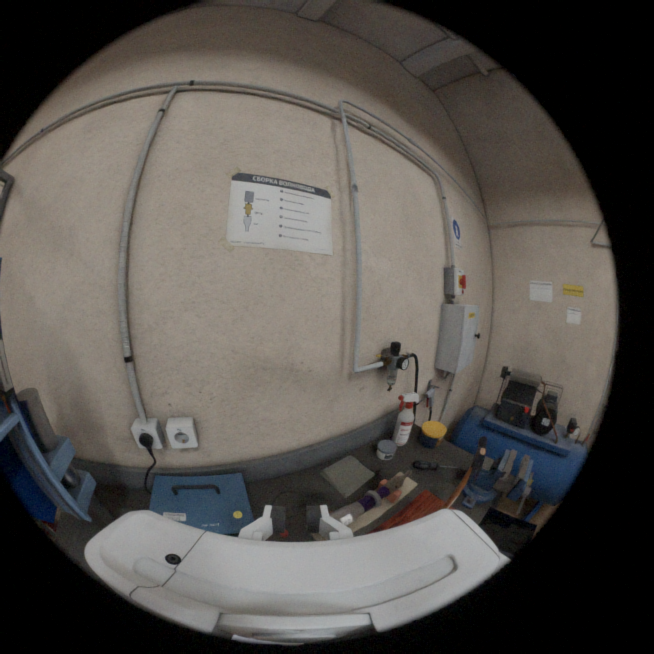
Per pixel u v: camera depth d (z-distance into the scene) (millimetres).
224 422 484
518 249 1009
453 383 997
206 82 286
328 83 475
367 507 337
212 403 468
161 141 325
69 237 266
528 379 591
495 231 1230
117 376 363
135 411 385
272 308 505
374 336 655
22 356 194
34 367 224
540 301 833
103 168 269
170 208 378
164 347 411
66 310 287
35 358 229
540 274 801
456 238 894
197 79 292
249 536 66
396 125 648
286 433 563
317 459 599
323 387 594
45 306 249
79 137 176
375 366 601
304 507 412
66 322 289
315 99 469
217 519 280
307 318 546
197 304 434
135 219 346
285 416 554
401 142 661
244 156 424
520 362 1049
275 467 536
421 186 725
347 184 555
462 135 1109
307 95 454
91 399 327
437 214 790
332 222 546
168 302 406
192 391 445
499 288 1305
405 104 695
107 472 313
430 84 913
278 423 548
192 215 402
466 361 798
